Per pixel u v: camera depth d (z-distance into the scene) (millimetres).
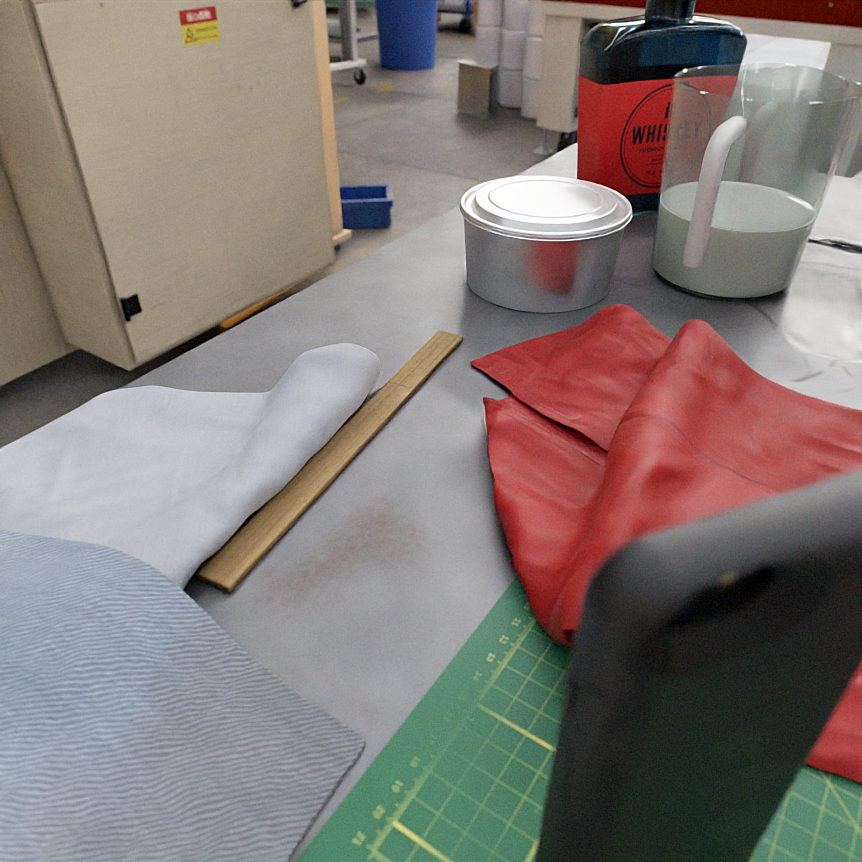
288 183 2095
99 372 2056
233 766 243
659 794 149
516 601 298
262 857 220
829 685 149
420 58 5481
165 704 261
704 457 332
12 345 1881
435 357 453
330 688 269
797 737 160
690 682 124
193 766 243
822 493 126
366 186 2984
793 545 119
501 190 527
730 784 161
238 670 273
